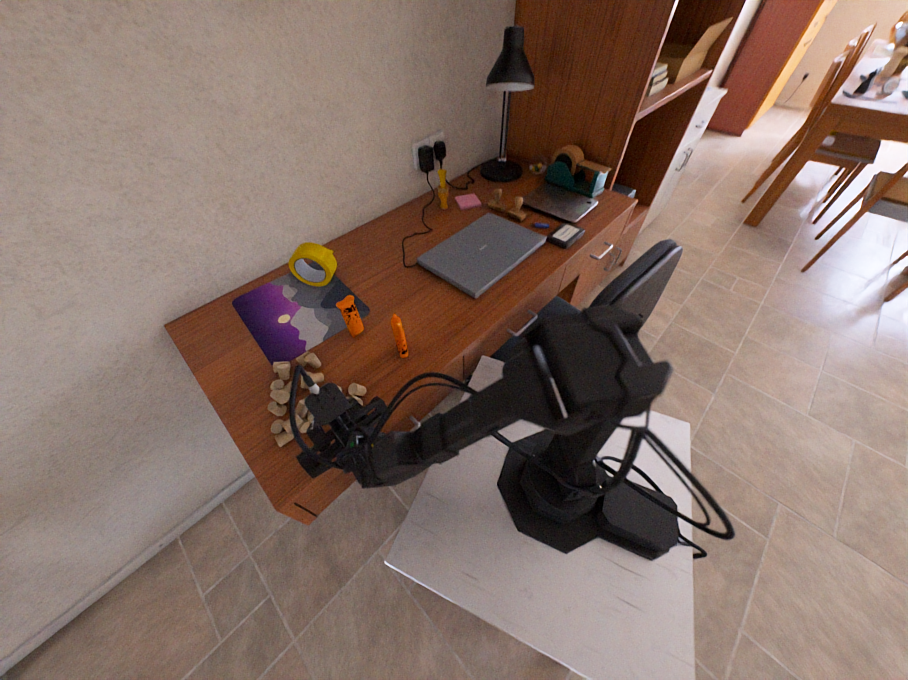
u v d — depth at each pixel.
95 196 0.612
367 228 1.061
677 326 1.785
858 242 2.220
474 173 1.296
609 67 0.979
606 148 1.112
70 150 0.562
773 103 3.808
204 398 0.995
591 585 0.519
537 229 1.031
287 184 0.844
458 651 0.986
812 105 2.095
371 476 0.412
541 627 0.489
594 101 1.057
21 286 0.604
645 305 0.864
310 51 0.732
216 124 0.682
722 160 3.083
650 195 1.762
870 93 1.885
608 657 0.466
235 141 0.720
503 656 0.977
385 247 0.991
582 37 0.983
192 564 1.145
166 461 1.014
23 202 0.555
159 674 0.972
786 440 1.368
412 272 0.911
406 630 1.020
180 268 0.771
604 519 0.540
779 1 2.802
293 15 0.679
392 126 0.971
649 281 0.747
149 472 0.992
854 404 1.464
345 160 0.922
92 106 0.554
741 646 0.977
